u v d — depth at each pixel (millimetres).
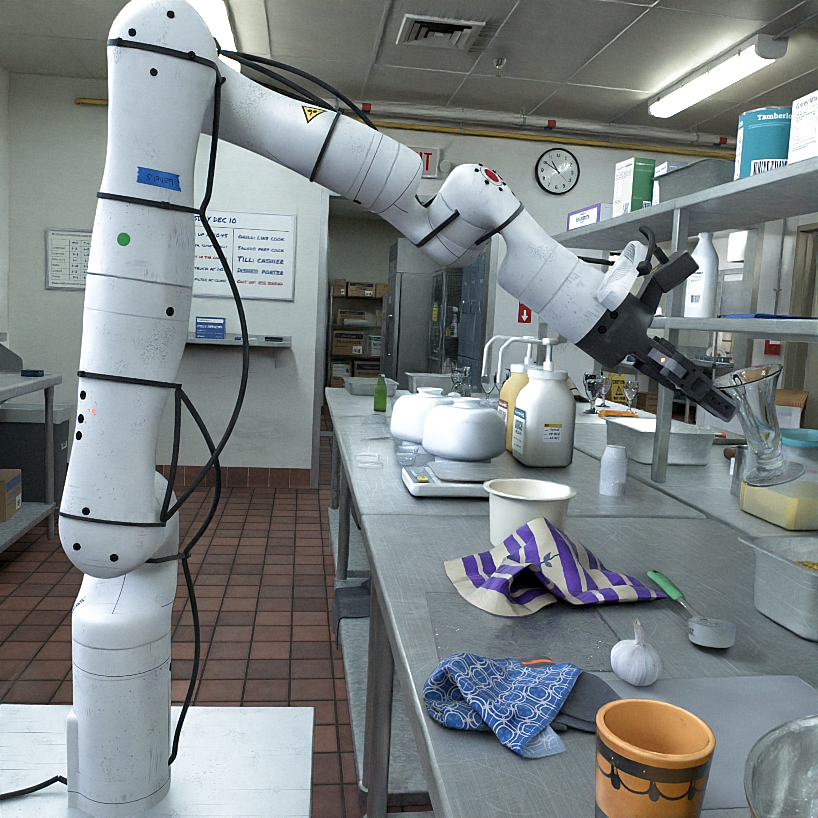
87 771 706
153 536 677
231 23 3935
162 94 619
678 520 1576
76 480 658
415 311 7356
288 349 5439
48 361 5229
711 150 5670
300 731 878
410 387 3931
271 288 5359
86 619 690
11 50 4513
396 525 1433
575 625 994
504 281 756
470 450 1928
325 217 5354
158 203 633
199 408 5408
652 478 1973
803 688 838
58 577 3512
